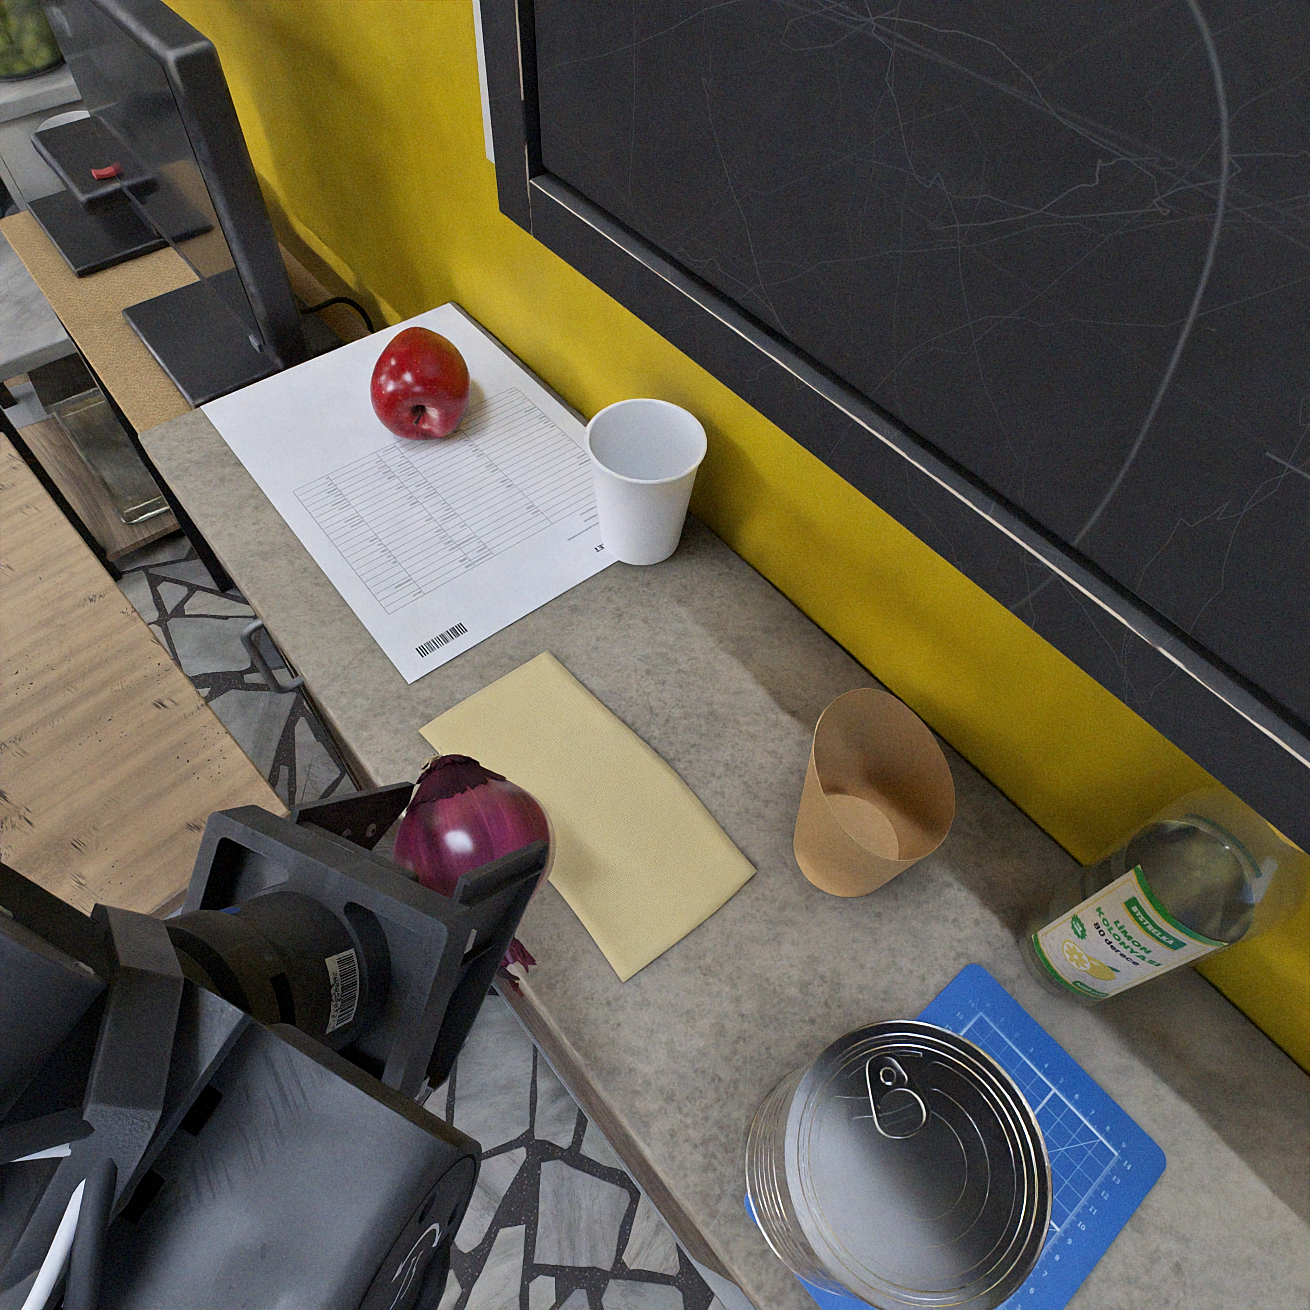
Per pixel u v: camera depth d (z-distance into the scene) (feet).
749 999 1.484
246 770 1.714
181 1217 0.533
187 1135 0.560
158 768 1.706
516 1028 4.009
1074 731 1.491
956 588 1.539
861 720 1.480
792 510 1.802
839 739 1.509
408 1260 0.592
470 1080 3.874
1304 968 1.351
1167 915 1.159
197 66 1.828
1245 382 0.407
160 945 0.593
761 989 1.494
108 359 2.875
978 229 0.476
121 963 0.536
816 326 0.614
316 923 0.877
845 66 0.485
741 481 1.892
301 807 1.036
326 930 0.880
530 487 2.130
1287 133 0.342
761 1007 1.477
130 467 5.025
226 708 4.873
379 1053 0.943
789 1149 1.043
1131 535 0.502
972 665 1.613
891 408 0.599
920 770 1.514
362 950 0.900
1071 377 0.479
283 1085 0.579
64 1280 0.476
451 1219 0.670
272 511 2.051
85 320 2.988
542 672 1.830
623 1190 3.662
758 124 0.556
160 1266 0.517
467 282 2.432
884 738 1.518
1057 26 0.388
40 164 4.609
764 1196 1.185
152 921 0.631
